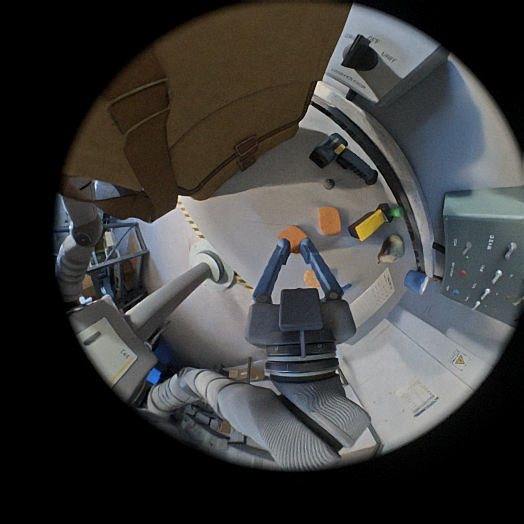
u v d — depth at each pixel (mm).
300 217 246
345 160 222
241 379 874
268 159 226
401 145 146
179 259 954
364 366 665
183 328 984
